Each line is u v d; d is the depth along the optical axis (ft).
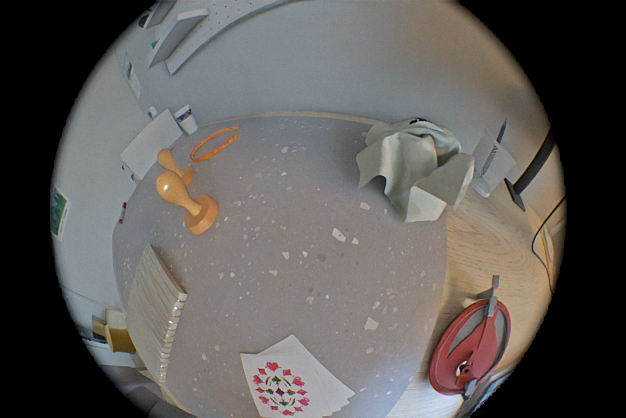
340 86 0.815
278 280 0.405
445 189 0.278
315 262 0.422
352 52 0.546
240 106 1.265
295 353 0.281
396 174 0.462
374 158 0.431
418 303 0.303
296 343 0.300
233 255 0.462
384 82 0.649
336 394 0.190
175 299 0.334
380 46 0.430
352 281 0.378
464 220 0.404
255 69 0.838
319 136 0.761
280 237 0.478
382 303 0.330
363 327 0.304
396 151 0.429
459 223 0.405
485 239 0.331
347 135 0.742
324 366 0.255
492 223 0.349
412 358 0.211
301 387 0.214
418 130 0.358
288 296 0.378
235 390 0.196
